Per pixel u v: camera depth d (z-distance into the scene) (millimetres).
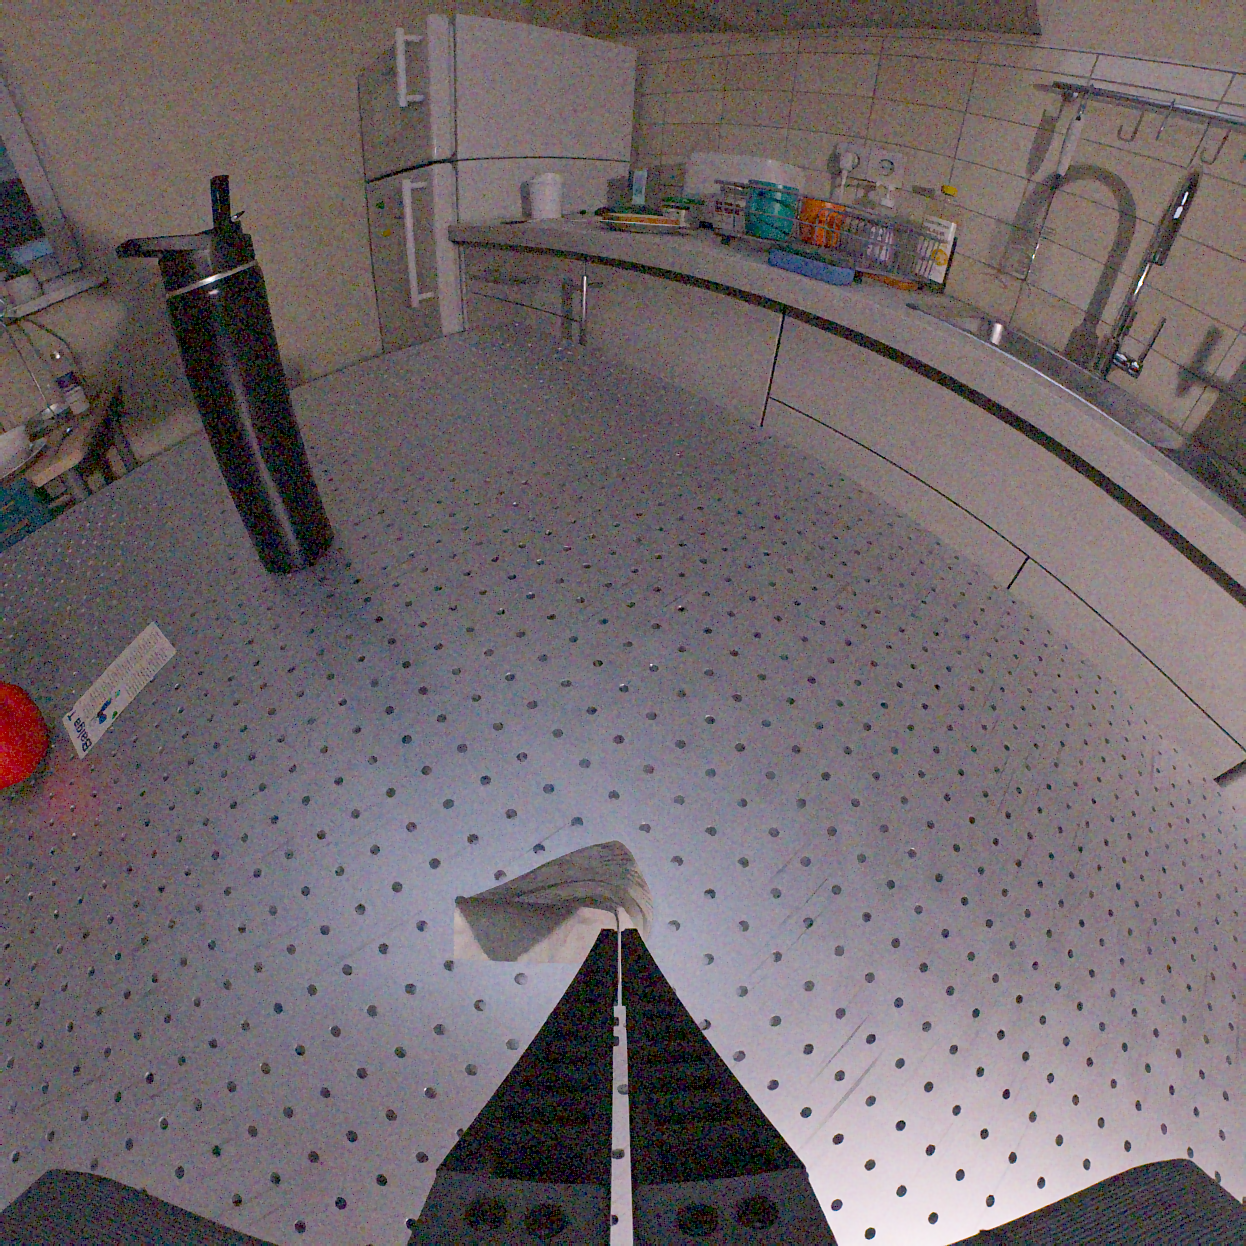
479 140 779
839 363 531
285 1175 106
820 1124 144
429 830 247
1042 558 436
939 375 441
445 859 237
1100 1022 151
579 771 278
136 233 692
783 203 549
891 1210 107
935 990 186
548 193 864
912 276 622
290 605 346
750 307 579
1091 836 235
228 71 575
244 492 303
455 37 559
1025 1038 155
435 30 525
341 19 636
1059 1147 110
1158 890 197
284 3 531
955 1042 163
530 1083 57
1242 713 266
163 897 185
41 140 421
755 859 246
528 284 879
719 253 535
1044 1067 141
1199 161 272
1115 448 293
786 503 463
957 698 320
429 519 420
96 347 785
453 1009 183
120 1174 83
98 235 622
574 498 447
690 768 283
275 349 266
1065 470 372
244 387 252
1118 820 240
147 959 158
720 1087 53
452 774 271
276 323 1190
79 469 630
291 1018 162
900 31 447
